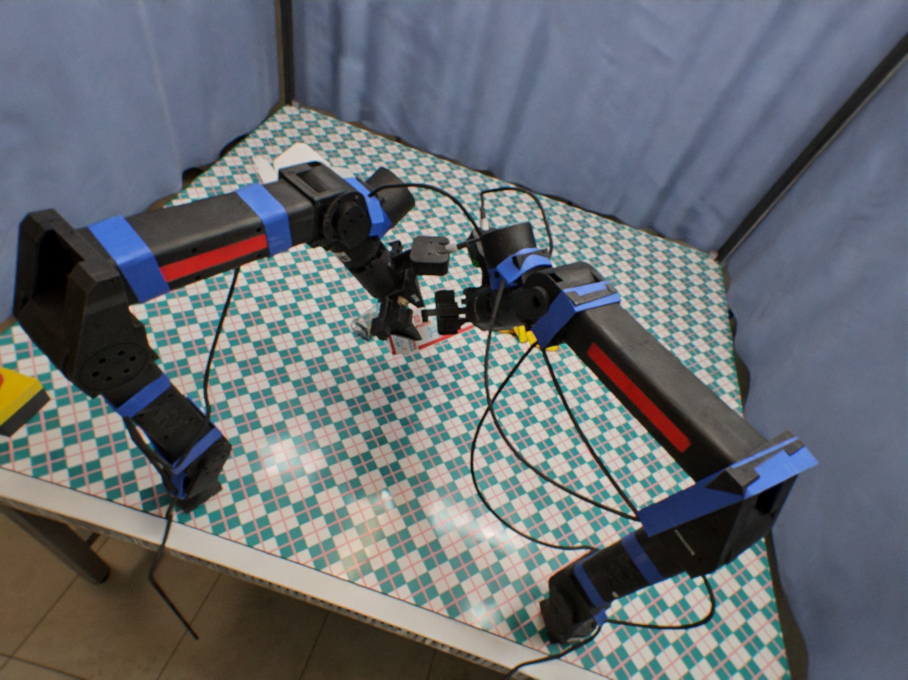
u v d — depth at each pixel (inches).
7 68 28.00
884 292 33.53
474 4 45.05
